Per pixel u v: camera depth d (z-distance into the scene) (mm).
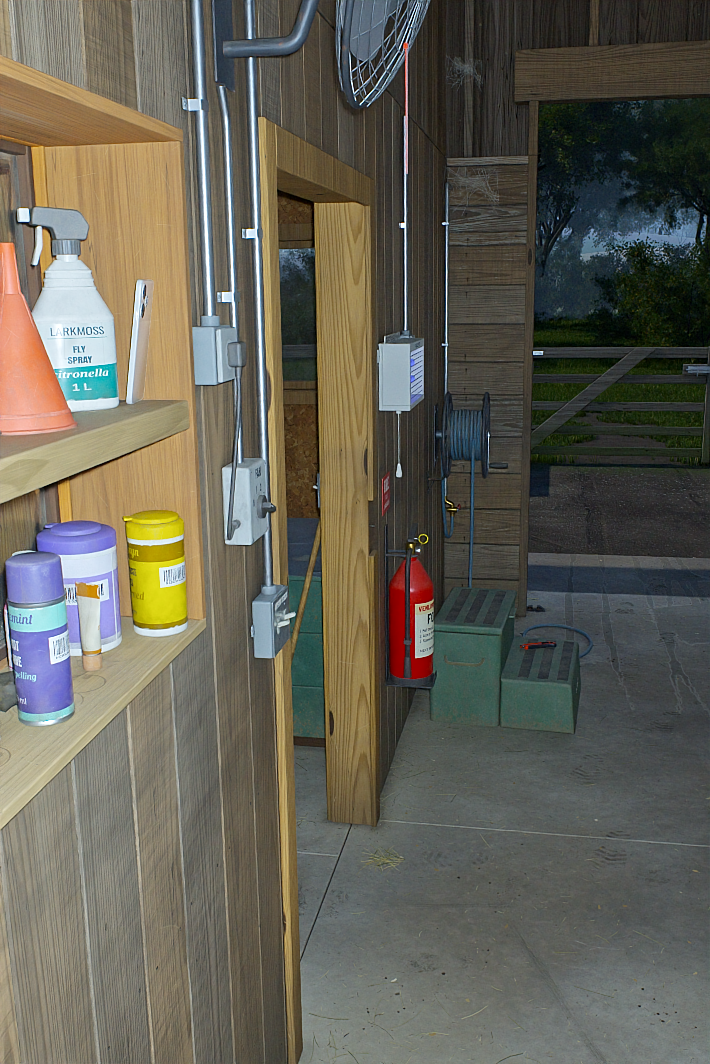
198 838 1748
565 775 3888
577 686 4513
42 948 1205
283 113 2148
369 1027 2576
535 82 5115
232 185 1740
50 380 1175
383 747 3769
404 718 4319
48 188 1445
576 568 6712
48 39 1154
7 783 1045
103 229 1444
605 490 9225
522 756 4050
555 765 3970
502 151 5325
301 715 4115
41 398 1160
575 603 5978
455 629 4255
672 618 5686
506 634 4428
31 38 1116
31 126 1254
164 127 1342
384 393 3431
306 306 23577
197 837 1743
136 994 1494
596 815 3591
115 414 1316
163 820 1583
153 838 1543
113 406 1374
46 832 1207
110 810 1385
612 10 5081
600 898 3105
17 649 1163
